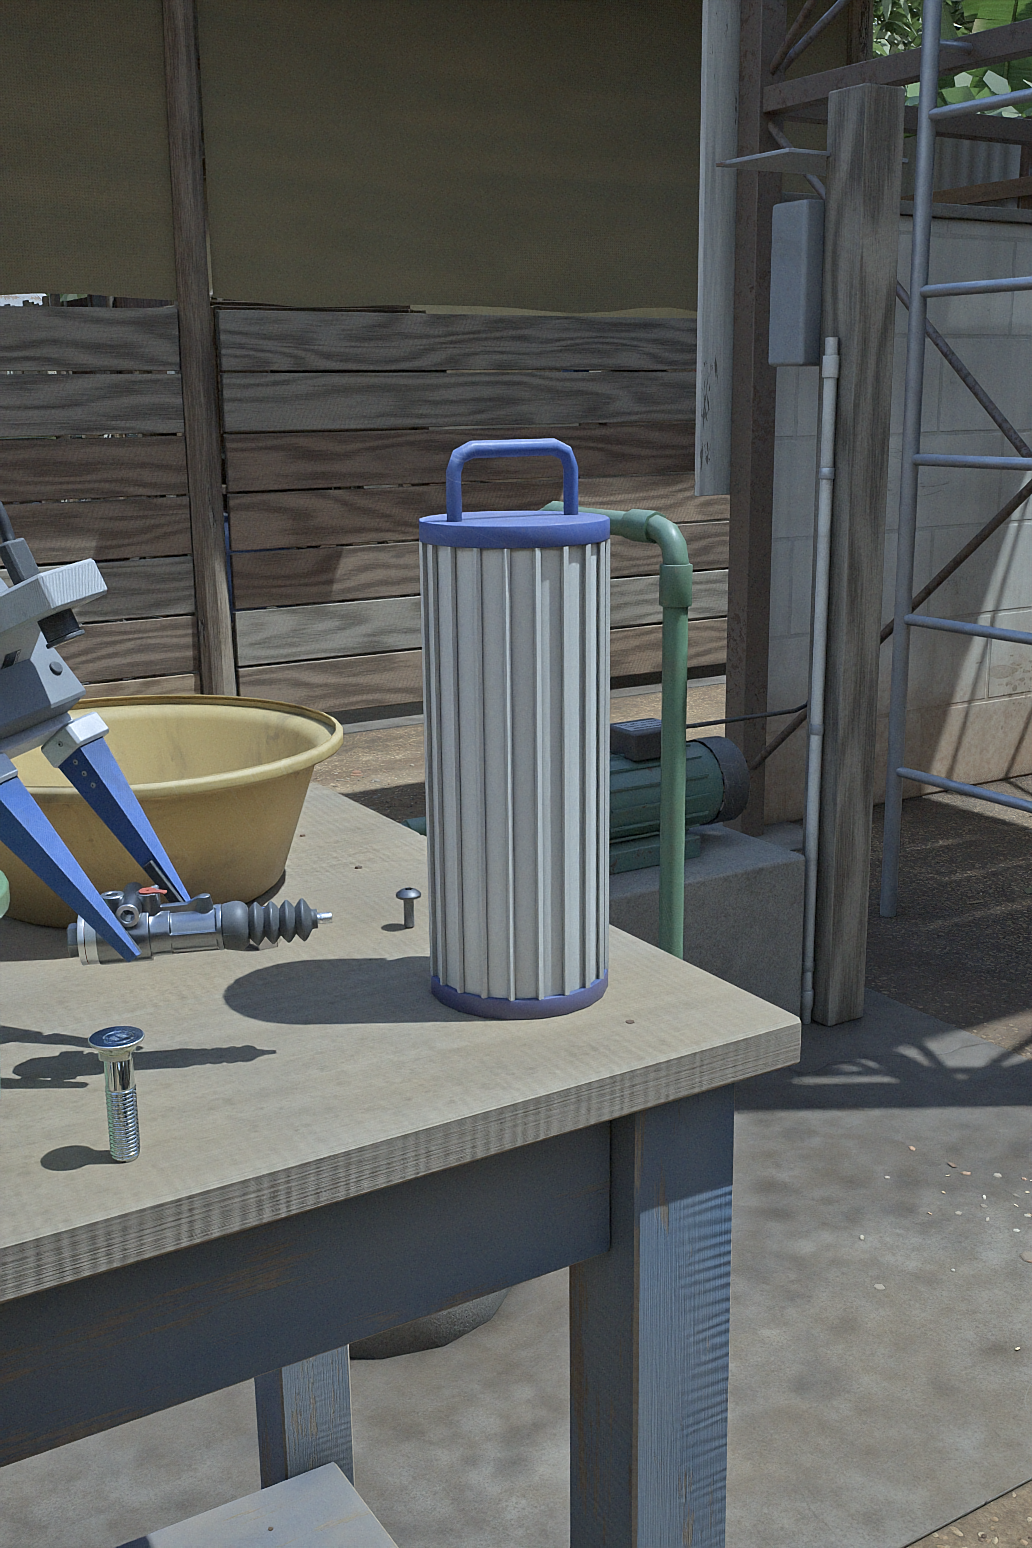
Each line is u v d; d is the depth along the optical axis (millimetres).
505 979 737
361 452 4771
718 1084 718
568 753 714
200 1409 1611
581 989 749
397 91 4612
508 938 729
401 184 4678
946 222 3664
